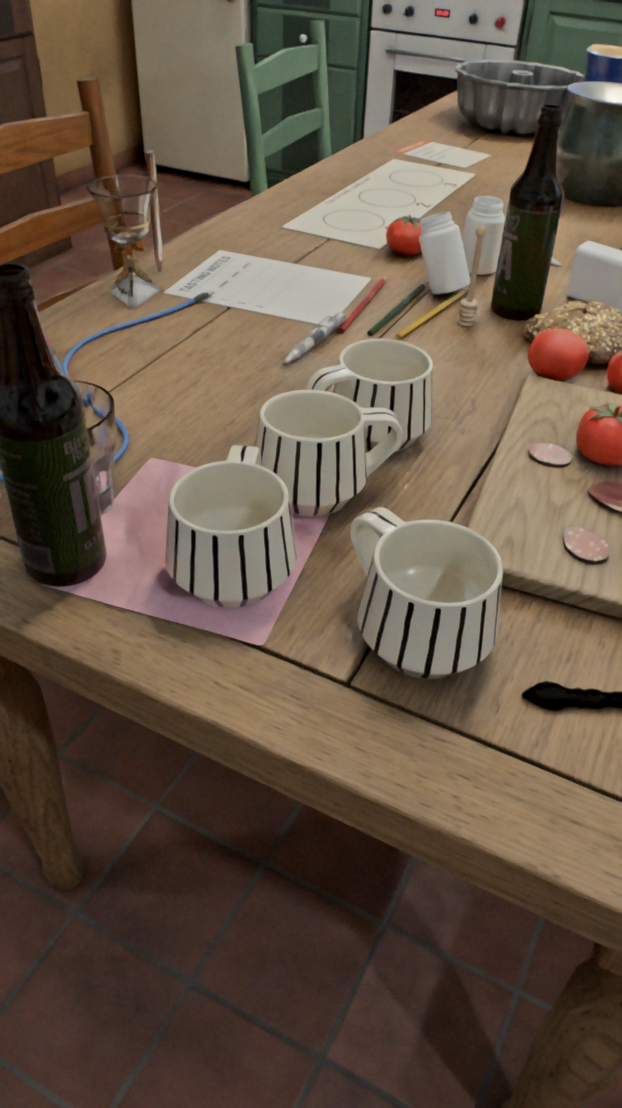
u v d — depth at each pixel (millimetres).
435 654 497
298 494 618
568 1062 719
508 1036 1055
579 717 509
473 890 1207
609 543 610
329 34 3030
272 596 580
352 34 2992
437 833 450
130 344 861
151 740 1392
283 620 564
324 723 500
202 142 3527
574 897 425
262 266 1026
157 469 691
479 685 526
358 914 1175
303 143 3332
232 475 583
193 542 526
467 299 906
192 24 3236
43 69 3188
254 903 1182
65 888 1179
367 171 1349
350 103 3147
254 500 598
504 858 438
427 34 2888
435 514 659
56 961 1109
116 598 573
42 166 2760
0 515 641
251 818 1286
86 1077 1003
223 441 729
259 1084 1004
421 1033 1055
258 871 1220
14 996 1072
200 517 602
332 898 1192
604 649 553
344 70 3086
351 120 3186
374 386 672
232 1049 1034
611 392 818
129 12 3490
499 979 1110
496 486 660
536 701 513
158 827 1269
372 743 490
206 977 1101
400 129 1565
